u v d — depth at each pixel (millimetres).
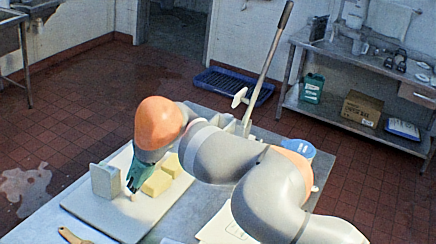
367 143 3456
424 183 2995
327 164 1618
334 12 3498
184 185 1377
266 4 3798
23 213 2215
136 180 1140
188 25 5763
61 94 3559
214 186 1419
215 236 1195
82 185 1300
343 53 3051
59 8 3881
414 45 3237
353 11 3401
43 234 1100
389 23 3201
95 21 4504
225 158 866
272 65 4063
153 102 995
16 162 2621
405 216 2615
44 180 2513
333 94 3805
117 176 1254
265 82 4137
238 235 1210
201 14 6368
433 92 2728
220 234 1205
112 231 1143
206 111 1881
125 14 4706
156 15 6058
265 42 3987
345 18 3470
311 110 3445
